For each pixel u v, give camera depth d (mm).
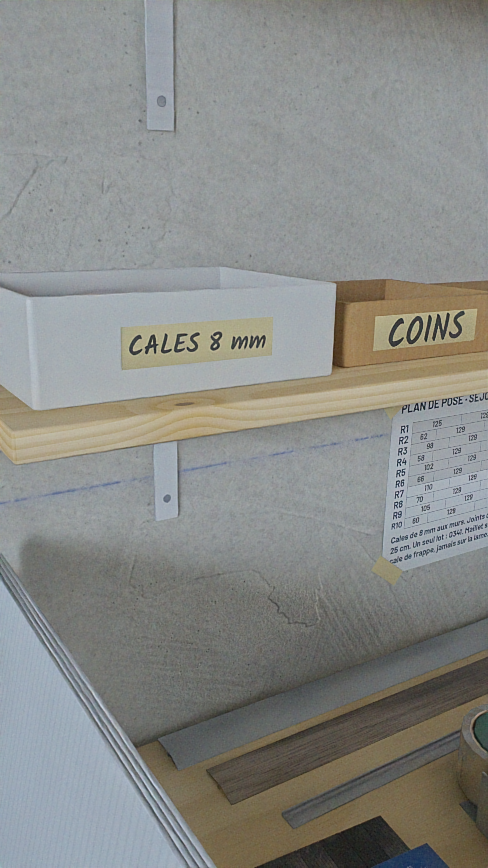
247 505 722
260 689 794
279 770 671
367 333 528
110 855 353
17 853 458
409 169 718
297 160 654
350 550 809
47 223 560
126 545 665
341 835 595
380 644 873
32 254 560
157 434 412
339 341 526
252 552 740
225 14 588
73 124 551
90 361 413
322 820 623
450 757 696
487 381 538
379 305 527
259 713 743
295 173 656
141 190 590
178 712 744
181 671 733
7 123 528
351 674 808
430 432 824
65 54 536
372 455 790
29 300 389
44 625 469
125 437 402
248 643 768
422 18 682
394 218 724
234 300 450
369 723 731
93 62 547
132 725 720
